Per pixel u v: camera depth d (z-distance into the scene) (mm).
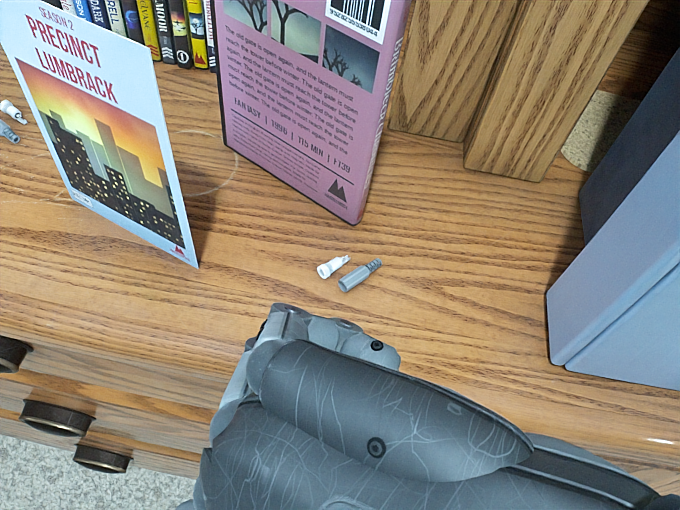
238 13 325
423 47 400
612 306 290
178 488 957
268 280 372
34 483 927
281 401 102
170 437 661
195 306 355
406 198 430
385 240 404
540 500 80
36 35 256
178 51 469
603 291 302
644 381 350
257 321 354
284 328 122
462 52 398
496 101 394
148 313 348
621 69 571
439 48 398
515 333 372
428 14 377
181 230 337
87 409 619
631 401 354
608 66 354
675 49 611
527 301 388
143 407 583
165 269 368
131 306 350
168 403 574
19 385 588
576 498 78
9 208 380
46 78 282
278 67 337
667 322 288
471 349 361
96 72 254
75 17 231
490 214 430
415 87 430
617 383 360
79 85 271
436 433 89
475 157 442
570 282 348
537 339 372
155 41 467
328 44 300
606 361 335
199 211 398
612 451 353
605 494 79
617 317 296
